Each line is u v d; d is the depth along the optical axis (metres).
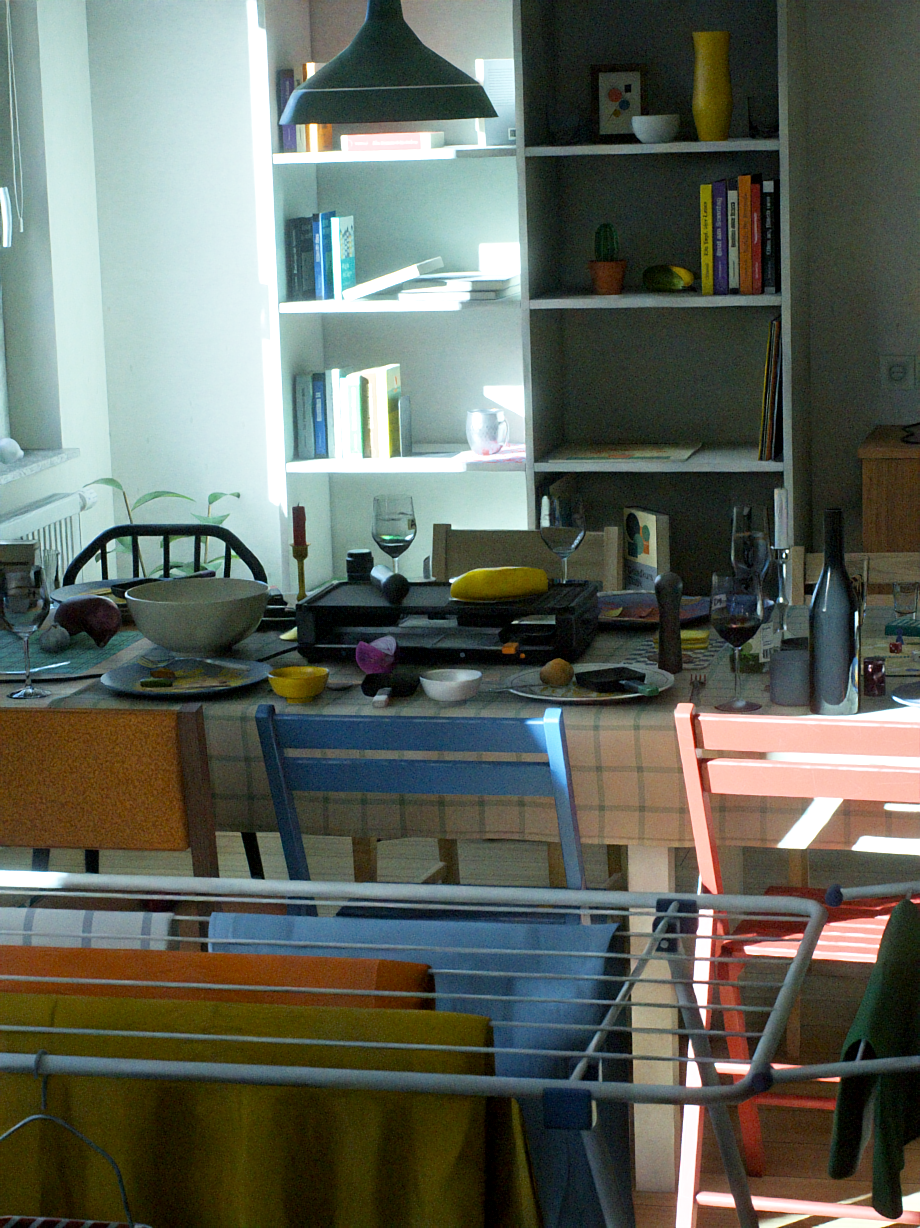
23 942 2.796
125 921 2.777
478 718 3.999
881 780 3.947
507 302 6.579
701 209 6.491
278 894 2.881
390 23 4.565
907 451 6.358
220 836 6.624
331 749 4.346
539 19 6.645
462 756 4.302
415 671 4.631
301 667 4.473
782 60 6.336
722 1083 4.897
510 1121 2.432
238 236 7.088
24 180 6.851
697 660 4.618
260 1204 2.477
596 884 6.127
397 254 6.983
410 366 7.026
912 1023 2.446
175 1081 2.488
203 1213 2.512
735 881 5.064
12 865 6.435
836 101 6.699
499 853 6.398
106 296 7.194
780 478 6.868
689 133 6.770
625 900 2.797
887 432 6.646
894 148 6.688
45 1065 2.376
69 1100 2.514
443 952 2.696
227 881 2.893
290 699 4.419
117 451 7.261
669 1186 4.426
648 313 6.869
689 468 6.552
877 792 3.962
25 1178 2.530
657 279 6.648
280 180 6.710
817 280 6.783
